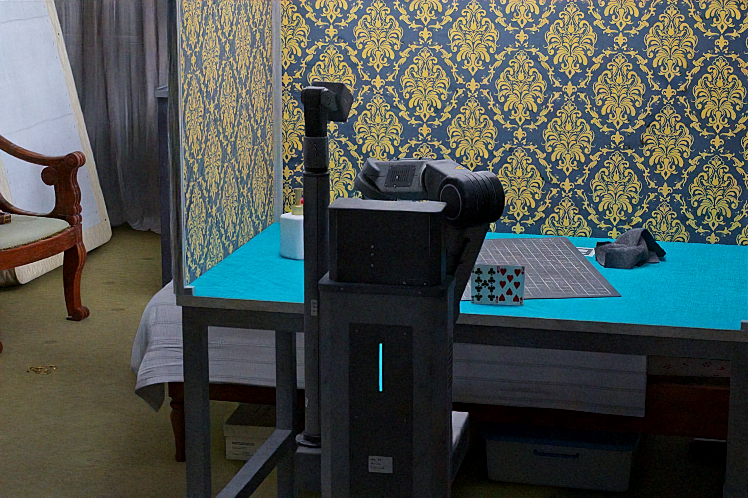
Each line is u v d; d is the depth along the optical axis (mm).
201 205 4149
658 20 4409
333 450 3378
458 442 3591
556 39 4478
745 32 4366
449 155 4610
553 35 4478
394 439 3345
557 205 4572
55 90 7629
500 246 4461
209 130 4176
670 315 3836
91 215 7743
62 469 5164
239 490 4383
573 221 4572
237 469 5167
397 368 3312
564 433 5023
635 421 4859
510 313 3851
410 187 3464
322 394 3378
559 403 4862
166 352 5049
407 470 3354
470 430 5283
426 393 3314
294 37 4636
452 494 4974
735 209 4468
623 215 4538
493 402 4904
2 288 7210
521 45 4502
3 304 6966
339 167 4686
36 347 6386
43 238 6446
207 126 4160
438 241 3275
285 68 4661
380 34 4581
